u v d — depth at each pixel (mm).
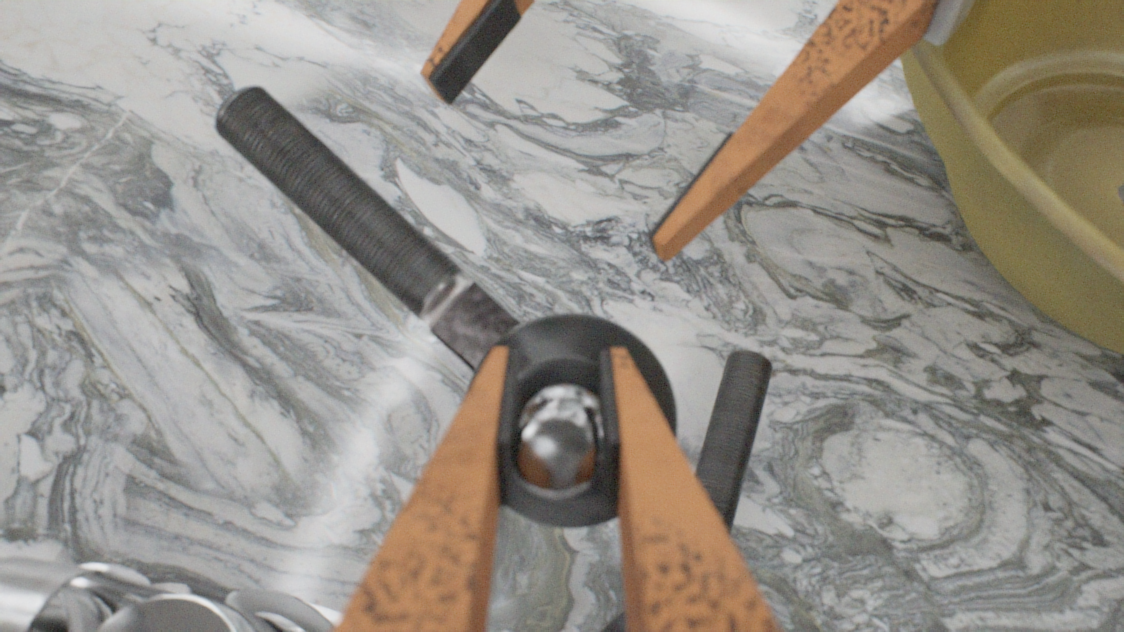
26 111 384
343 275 350
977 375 337
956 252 363
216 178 370
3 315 337
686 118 392
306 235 358
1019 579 301
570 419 138
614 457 134
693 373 334
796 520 309
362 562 298
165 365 330
